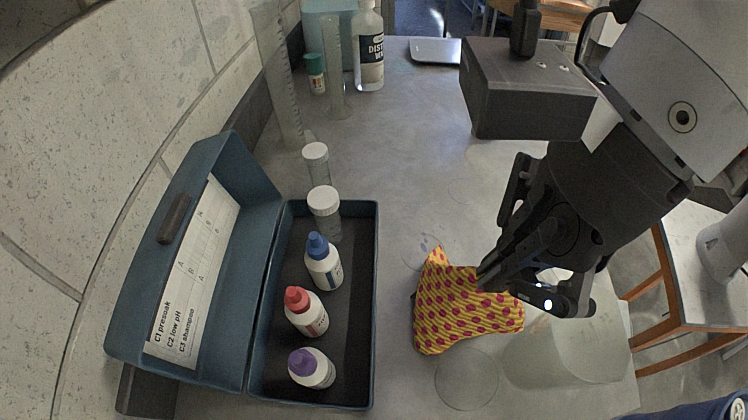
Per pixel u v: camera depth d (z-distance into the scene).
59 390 0.132
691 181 0.095
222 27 0.430
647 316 1.095
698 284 0.380
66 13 0.135
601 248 0.124
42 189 0.149
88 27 0.168
